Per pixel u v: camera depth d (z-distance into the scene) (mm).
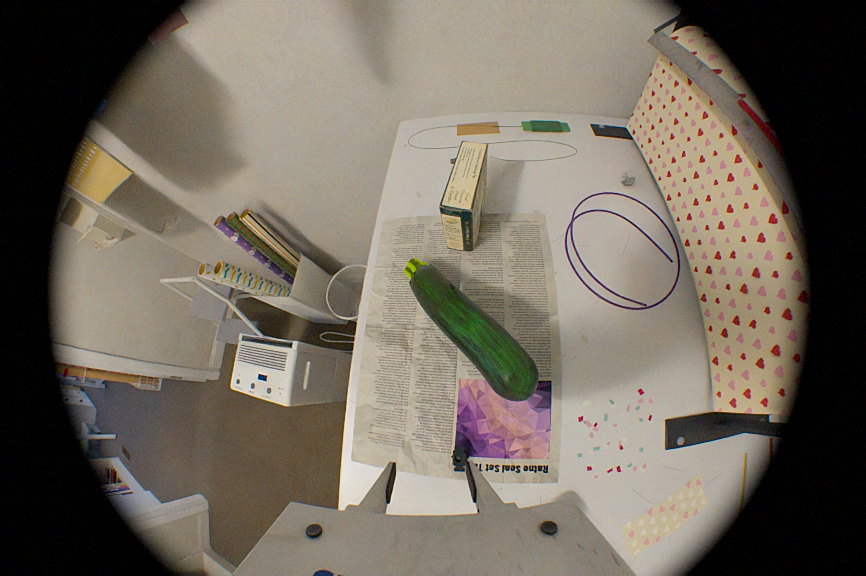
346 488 236
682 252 251
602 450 202
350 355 1128
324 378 910
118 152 397
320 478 1032
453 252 314
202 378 1236
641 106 254
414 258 296
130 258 805
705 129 156
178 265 1100
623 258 268
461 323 214
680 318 226
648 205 284
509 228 312
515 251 299
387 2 233
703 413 182
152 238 922
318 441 1105
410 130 429
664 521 151
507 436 229
